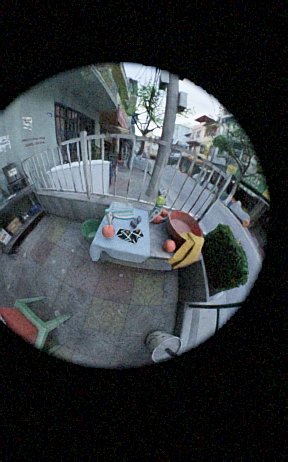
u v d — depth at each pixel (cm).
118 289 65.9
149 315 41.1
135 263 75.8
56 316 31.1
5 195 59.6
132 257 47.9
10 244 58.2
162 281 69.5
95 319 38.7
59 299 47.5
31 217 102.9
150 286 66.9
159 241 50.4
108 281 72.3
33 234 101.9
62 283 62.3
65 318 28.5
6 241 55.2
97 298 57.0
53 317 28.9
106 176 158.1
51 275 65.6
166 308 43.6
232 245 22.0
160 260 77.0
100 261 89.3
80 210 111.7
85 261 87.2
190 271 56.0
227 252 24.6
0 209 41.2
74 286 63.0
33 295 38.9
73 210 116.2
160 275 75.5
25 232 100.8
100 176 152.5
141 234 50.9
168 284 65.4
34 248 84.9
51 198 110.4
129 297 59.1
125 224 60.3
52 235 107.6
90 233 117.8
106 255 81.5
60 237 107.4
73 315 37.8
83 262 85.9
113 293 62.4
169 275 73.8
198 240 35.4
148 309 46.8
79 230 120.7
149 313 43.0
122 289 66.0
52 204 121.3
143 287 66.8
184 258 38.1
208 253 45.3
